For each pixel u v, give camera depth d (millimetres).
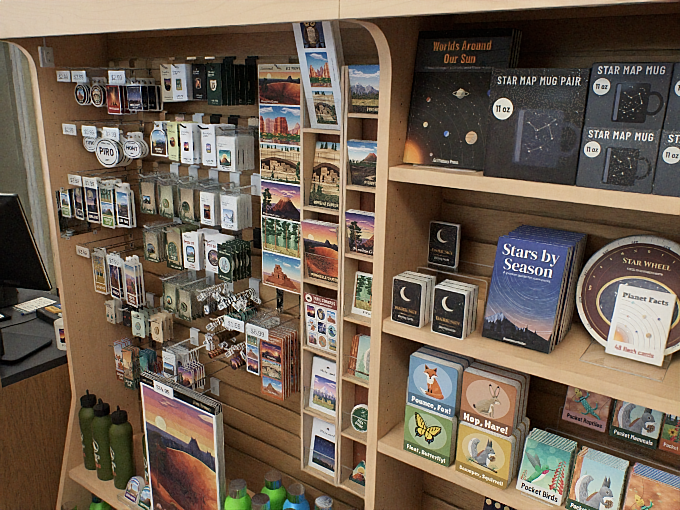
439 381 1159
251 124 1582
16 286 1938
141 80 1634
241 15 1030
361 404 1520
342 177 1332
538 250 1048
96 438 1927
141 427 2251
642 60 1026
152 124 1822
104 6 1238
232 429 1927
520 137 948
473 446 1133
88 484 1961
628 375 973
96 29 1270
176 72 1554
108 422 1927
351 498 1679
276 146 1477
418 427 1198
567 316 1103
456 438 1184
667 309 989
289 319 1665
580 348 1071
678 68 802
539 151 936
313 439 1624
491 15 1164
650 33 1011
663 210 849
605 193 889
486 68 1023
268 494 1593
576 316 1192
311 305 1475
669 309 987
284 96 1427
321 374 1553
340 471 1545
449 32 1057
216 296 1704
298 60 1447
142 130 1853
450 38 1057
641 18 1013
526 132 941
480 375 1109
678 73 803
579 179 906
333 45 1238
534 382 1276
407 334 1156
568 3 726
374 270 1165
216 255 1641
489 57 1019
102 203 1838
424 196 1240
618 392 944
